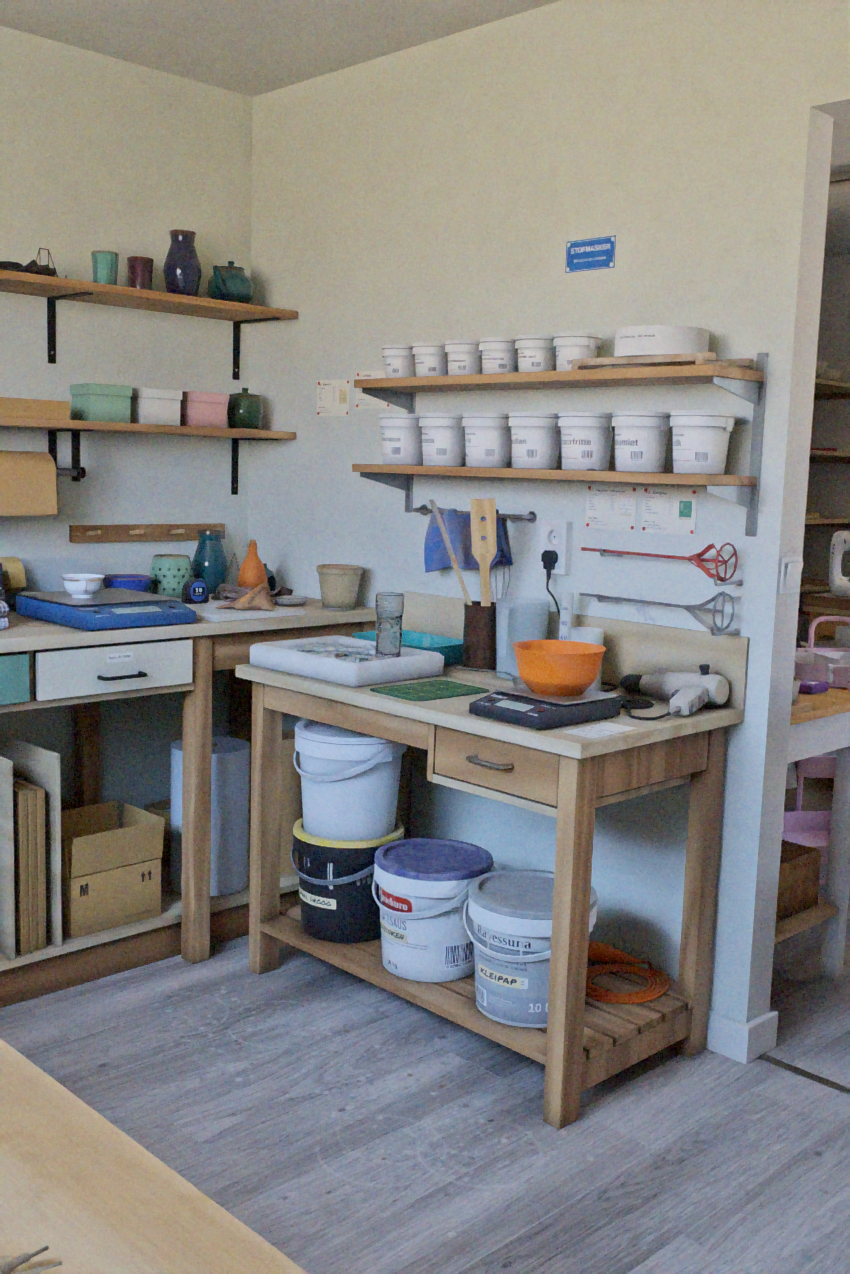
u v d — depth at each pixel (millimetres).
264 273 3830
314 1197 2221
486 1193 2250
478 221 3185
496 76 3107
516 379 2856
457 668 3152
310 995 3064
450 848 2982
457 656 3212
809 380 2646
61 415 3278
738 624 2724
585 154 2928
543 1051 2505
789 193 2565
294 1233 2115
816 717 2962
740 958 2781
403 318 3406
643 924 2968
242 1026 2884
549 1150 2399
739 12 2617
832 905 3244
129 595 3154
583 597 3027
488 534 3010
